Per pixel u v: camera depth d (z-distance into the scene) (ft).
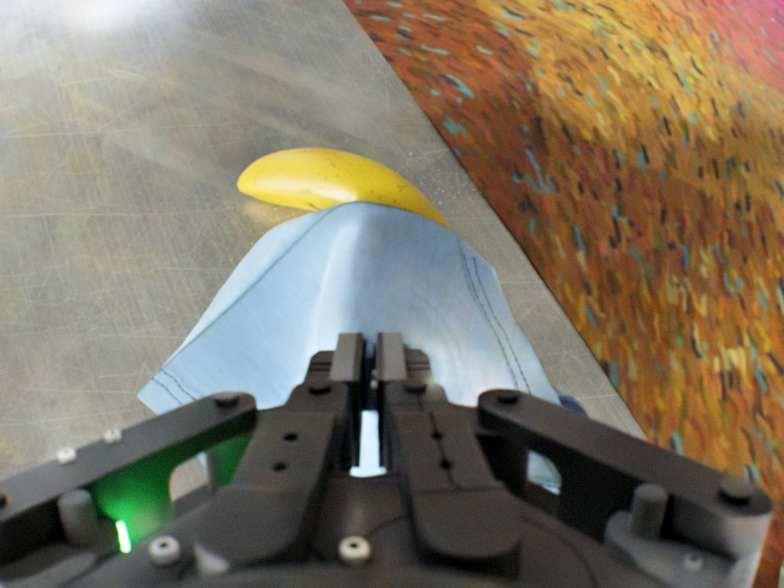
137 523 0.323
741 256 1.019
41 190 1.100
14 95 1.202
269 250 0.914
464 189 1.084
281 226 0.925
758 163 1.104
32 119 1.172
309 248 0.909
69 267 1.032
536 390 0.867
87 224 1.067
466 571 0.212
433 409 0.385
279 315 0.924
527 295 1.001
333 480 0.312
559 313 0.988
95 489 0.298
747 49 1.230
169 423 0.362
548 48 1.216
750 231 1.042
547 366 0.952
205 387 0.895
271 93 1.180
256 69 1.207
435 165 1.106
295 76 1.197
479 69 1.194
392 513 0.283
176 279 1.020
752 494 0.280
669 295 0.993
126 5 1.302
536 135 1.128
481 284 0.891
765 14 1.280
